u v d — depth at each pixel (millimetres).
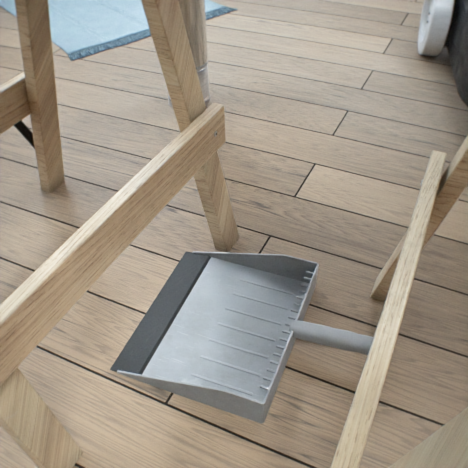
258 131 1084
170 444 604
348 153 1018
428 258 807
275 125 1099
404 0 1643
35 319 483
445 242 831
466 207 892
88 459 593
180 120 688
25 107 808
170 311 738
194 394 632
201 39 1056
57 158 921
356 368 670
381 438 600
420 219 522
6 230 884
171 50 622
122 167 1006
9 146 1076
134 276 798
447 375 657
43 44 744
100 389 659
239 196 930
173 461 589
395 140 1048
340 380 658
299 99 1178
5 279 801
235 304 747
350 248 827
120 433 615
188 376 664
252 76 1268
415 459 273
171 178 634
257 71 1287
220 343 699
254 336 707
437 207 603
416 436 600
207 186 748
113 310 751
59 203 932
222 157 1019
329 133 1072
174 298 757
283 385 655
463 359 673
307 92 1202
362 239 842
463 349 684
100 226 531
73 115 1159
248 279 781
